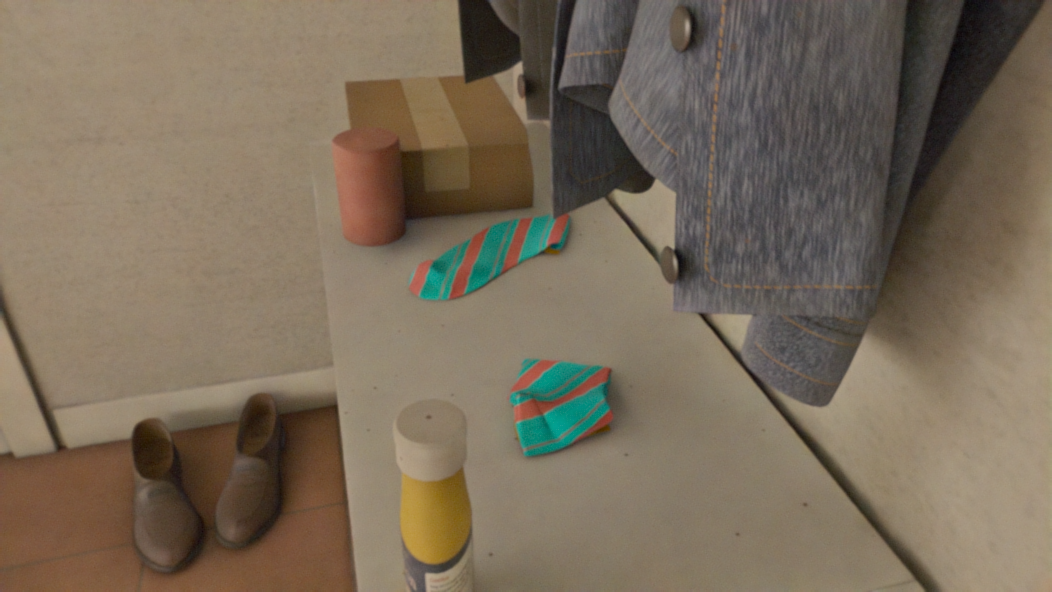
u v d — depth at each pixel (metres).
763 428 0.583
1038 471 0.398
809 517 0.513
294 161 1.271
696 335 0.680
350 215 0.763
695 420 0.589
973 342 0.426
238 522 1.244
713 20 0.312
